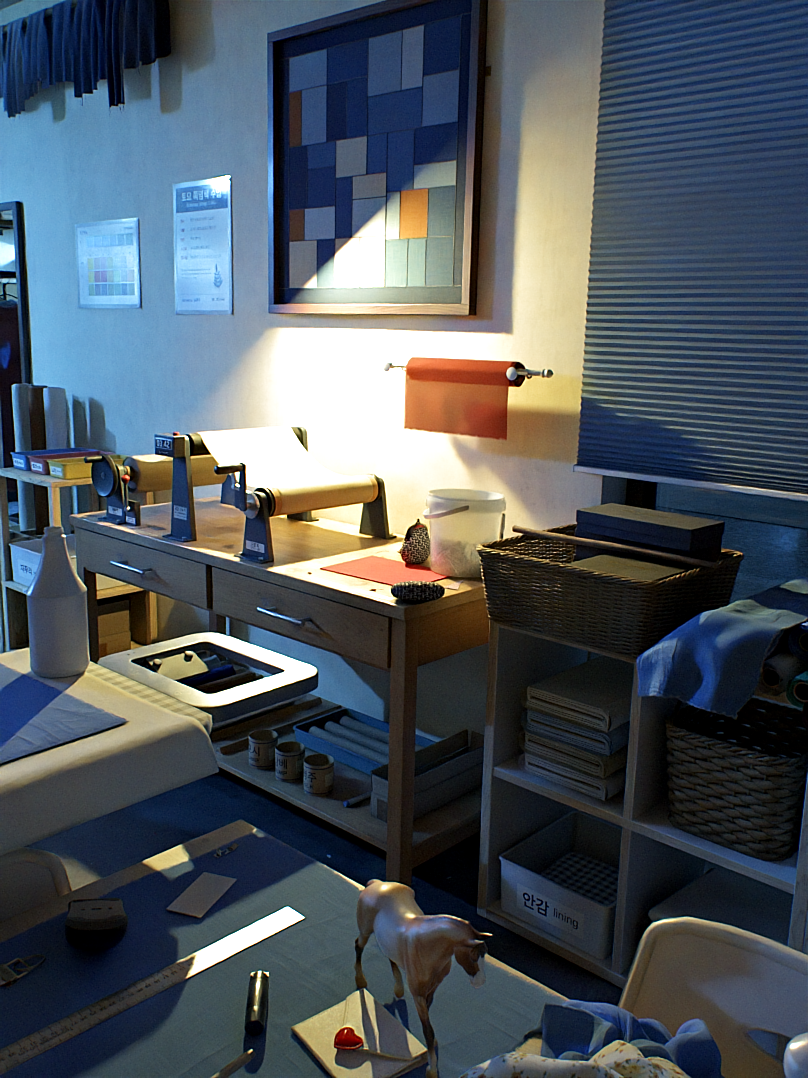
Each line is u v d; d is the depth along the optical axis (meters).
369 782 2.674
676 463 2.296
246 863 1.232
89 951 1.030
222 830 1.312
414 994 0.883
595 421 2.425
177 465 2.787
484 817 2.356
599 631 1.994
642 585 1.894
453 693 2.916
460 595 2.317
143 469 3.040
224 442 2.833
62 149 3.955
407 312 2.791
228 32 3.191
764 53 2.040
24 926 1.093
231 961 1.041
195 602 2.729
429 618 2.275
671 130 2.201
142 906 1.135
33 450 4.134
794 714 2.113
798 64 2.001
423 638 2.270
